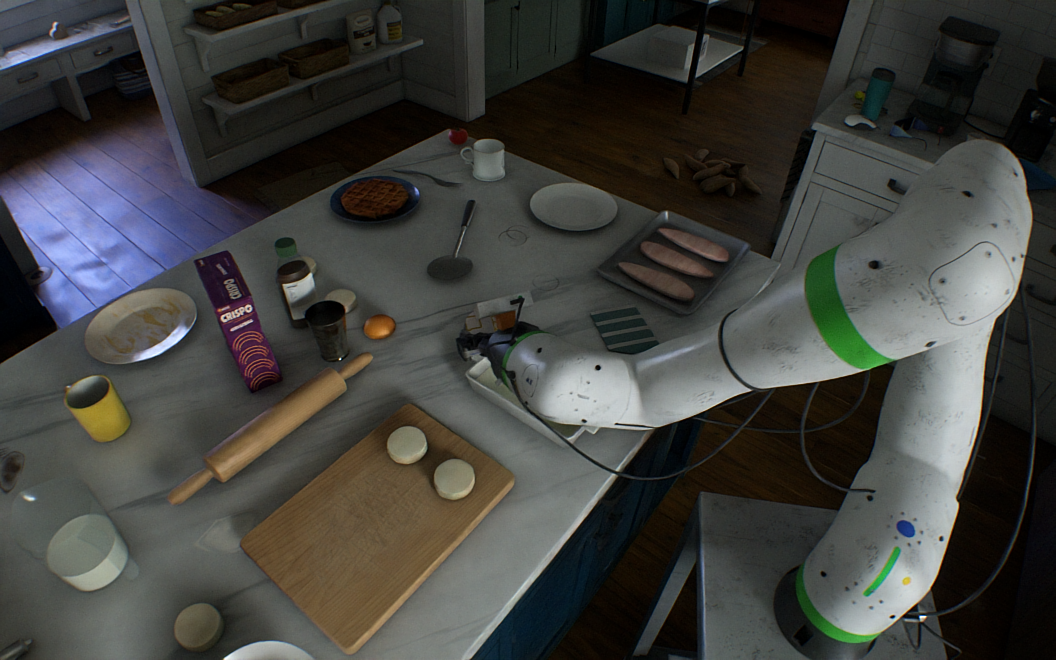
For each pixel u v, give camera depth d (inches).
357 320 50.41
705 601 34.57
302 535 35.54
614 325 50.57
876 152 81.16
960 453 29.59
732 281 55.94
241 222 123.50
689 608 69.84
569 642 66.71
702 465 84.45
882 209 84.81
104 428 39.59
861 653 31.42
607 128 160.29
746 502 39.41
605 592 71.02
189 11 113.62
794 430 31.71
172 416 42.48
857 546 27.39
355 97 156.77
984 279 17.81
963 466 30.46
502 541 36.72
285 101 141.21
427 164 69.76
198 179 131.65
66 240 117.87
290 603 33.40
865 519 28.19
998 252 17.78
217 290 39.82
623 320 51.06
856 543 27.51
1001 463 85.54
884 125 83.75
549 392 29.61
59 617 31.61
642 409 31.62
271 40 130.95
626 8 195.99
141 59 166.41
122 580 33.58
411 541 35.58
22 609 31.66
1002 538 76.47
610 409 31.03
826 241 93.16
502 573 35.27
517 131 157.14
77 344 47.21
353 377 45.85
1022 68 82.06
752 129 163.80
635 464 51.28
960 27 76.91
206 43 114.88
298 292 46.83
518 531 37.23
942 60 77.90
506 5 158.66
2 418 41.42
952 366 27.31
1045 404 83.36
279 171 138.85
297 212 61.78
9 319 93.09
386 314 51.07
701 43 155.44
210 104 123.32
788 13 223.27
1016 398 85.90
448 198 64.61
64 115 161.64
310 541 35.29
